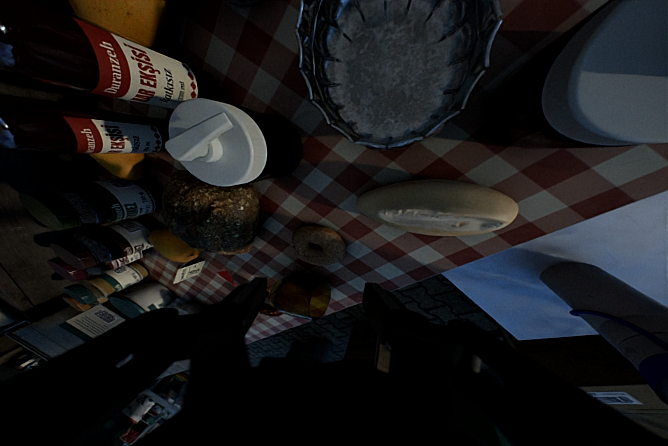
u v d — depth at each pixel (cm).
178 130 16.7
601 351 56.7
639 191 16.2
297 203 27.8
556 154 16.7
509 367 5.4
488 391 6.3
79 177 96.4
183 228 25.5
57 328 60.7
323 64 17.0
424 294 119.5
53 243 31.0
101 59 13.9
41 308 68.1
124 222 38.4
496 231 21.4
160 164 32.6
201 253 42.9
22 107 16.3
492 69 15.3
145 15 18.0
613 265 35.8
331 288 35.1
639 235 32.4
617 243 33.9
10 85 24.5
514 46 14.4
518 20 13.7
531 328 48.1
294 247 29.8
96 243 33.6
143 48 16.1
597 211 17.8
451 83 15.4
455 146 18.6
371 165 21.9
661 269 33.8
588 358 57.4
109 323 67.3
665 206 29.7
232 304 7.9
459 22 13.5
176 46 22.0
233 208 24.9
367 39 15.8
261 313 44.9
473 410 125.7
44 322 60.4
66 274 38.3
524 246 38.9
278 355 242.2
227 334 5.4
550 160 17.0
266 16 18.1
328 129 21.4
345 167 23.0
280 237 32.5
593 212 17.9
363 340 136.1
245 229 27.3
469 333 7.0
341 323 163.4
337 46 16.5
